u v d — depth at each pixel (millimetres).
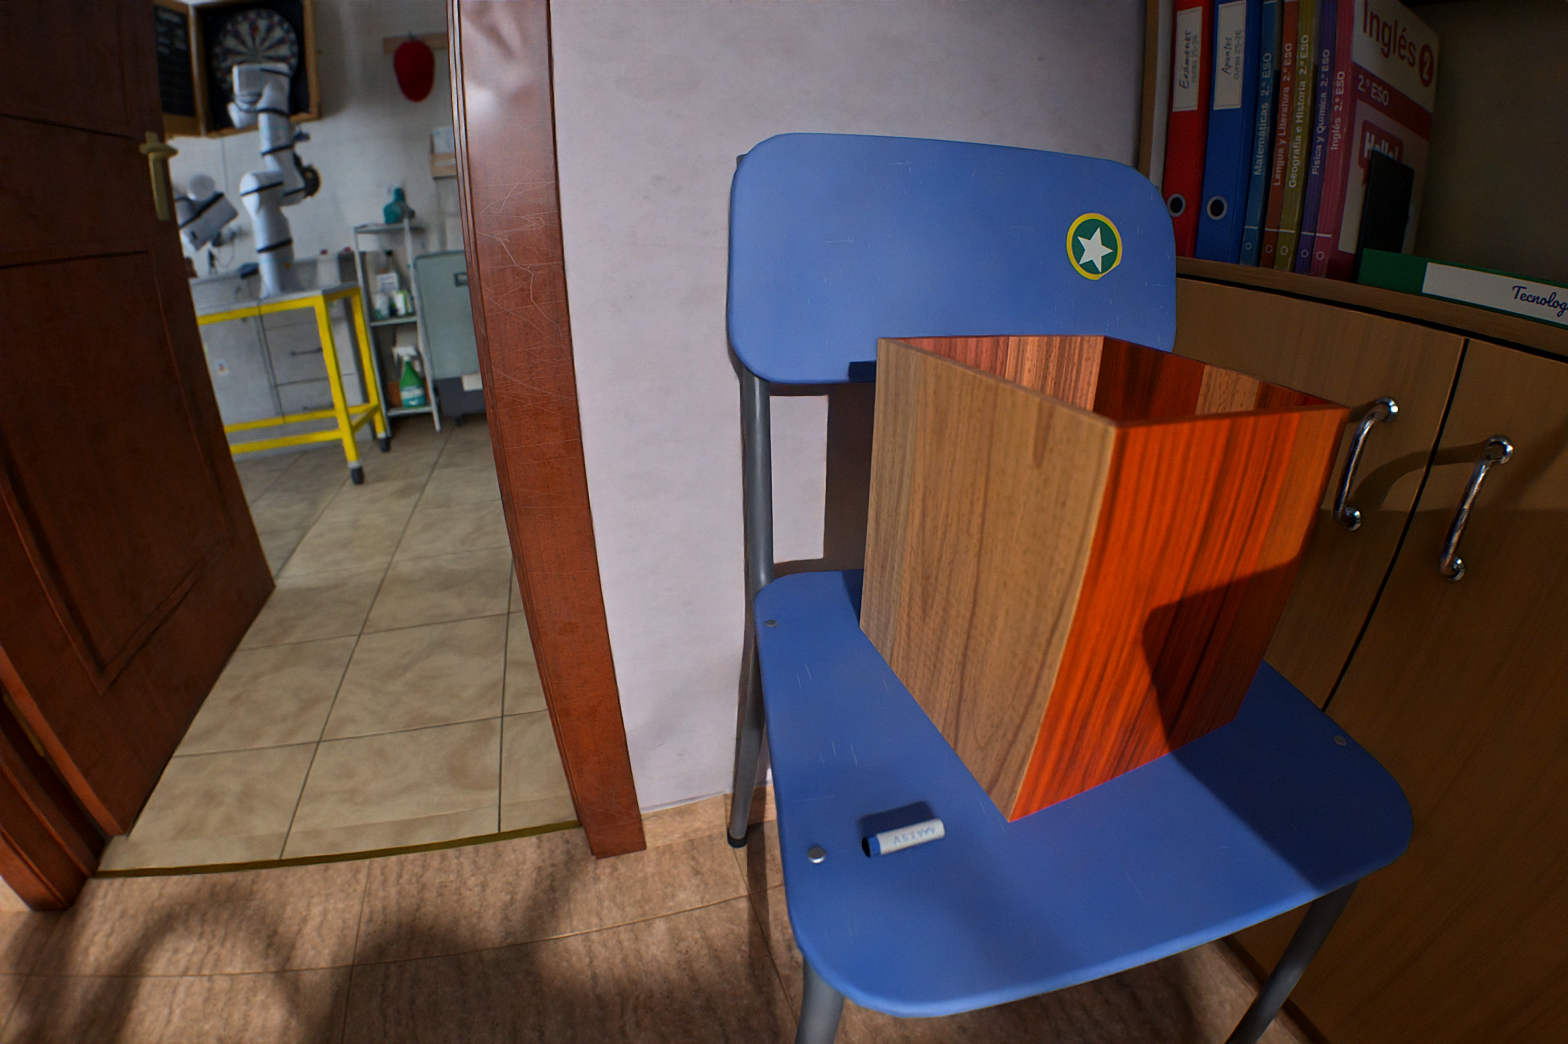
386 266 2536
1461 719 326
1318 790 294
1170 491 239
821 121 495
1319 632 451
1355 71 367
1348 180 410
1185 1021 511
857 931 257
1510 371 279
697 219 502
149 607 862
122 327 832
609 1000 589
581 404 537
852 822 316
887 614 430
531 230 459
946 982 231
